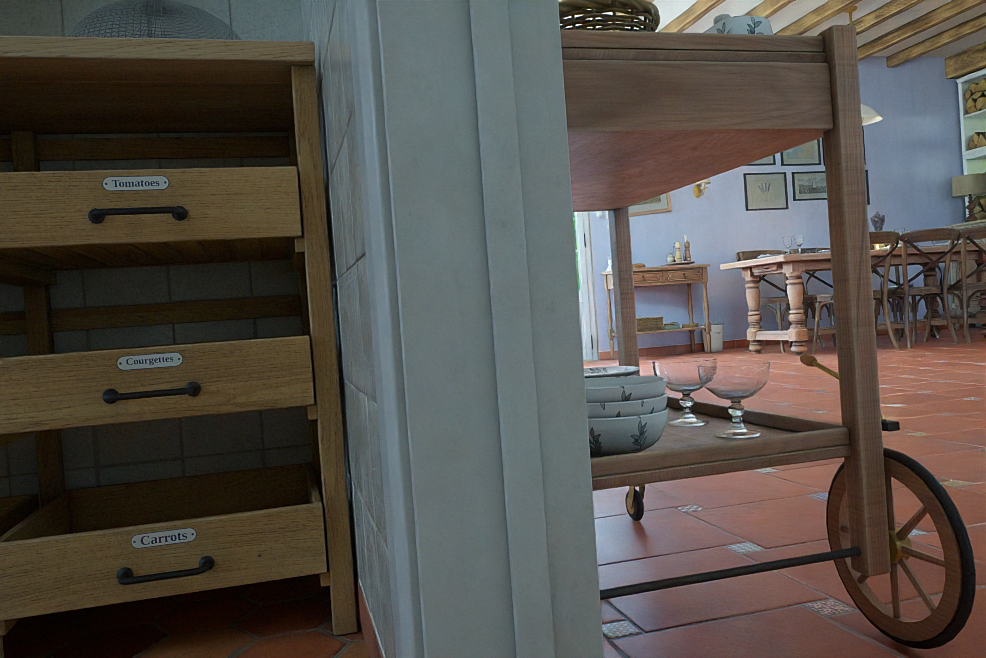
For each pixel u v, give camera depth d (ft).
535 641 2.172
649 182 4.564
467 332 2.152
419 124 2.120
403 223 2.108
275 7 5.373
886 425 3.454
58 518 4.630
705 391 13.849
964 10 21.673
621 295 5.677
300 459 5.405
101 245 3.905
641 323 23.371
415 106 2.117
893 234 19.677
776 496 6.247
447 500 2.136
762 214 25.569
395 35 2.105
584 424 2.237
